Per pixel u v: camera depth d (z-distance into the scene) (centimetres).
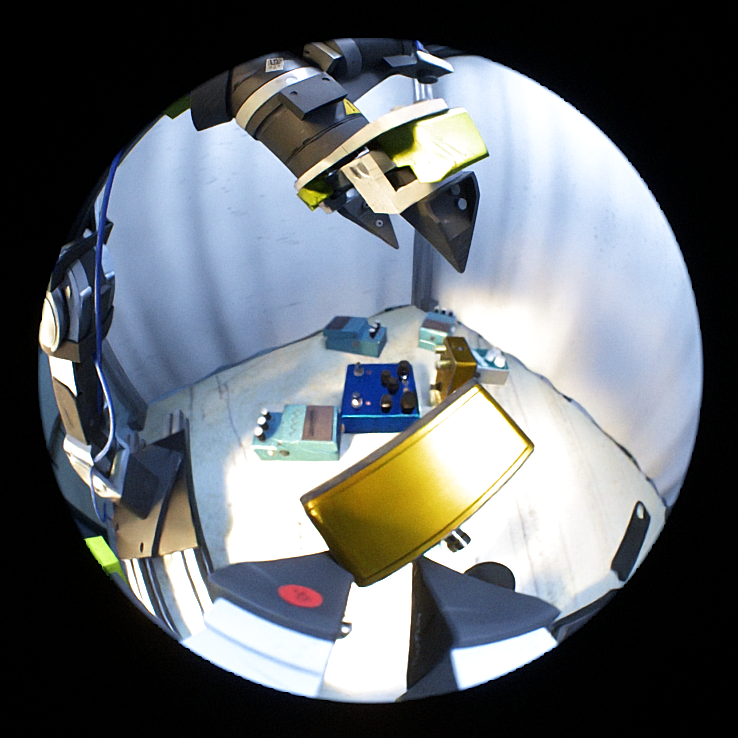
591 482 23.6
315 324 58.2
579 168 15.8
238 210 32.9
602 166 11.3
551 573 15.0
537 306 39.7
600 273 24.0
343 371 47.2
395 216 51.5
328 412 32.3
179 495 21.1
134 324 30.2
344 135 6.9
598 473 24.3
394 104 29.0
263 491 27.9
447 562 20.3
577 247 25.9
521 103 13.7
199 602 11.0
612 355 27.3
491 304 50.2
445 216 8.6
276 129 6.1
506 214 35.7
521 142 21.7
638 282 17.4
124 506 13.1
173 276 31.5
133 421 31.0
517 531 21.6
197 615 9.1
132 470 16.5
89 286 5.6
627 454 73.3
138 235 21.8
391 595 17.6
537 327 41.2
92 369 9.4
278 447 29.2
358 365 38.0
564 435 31.9
